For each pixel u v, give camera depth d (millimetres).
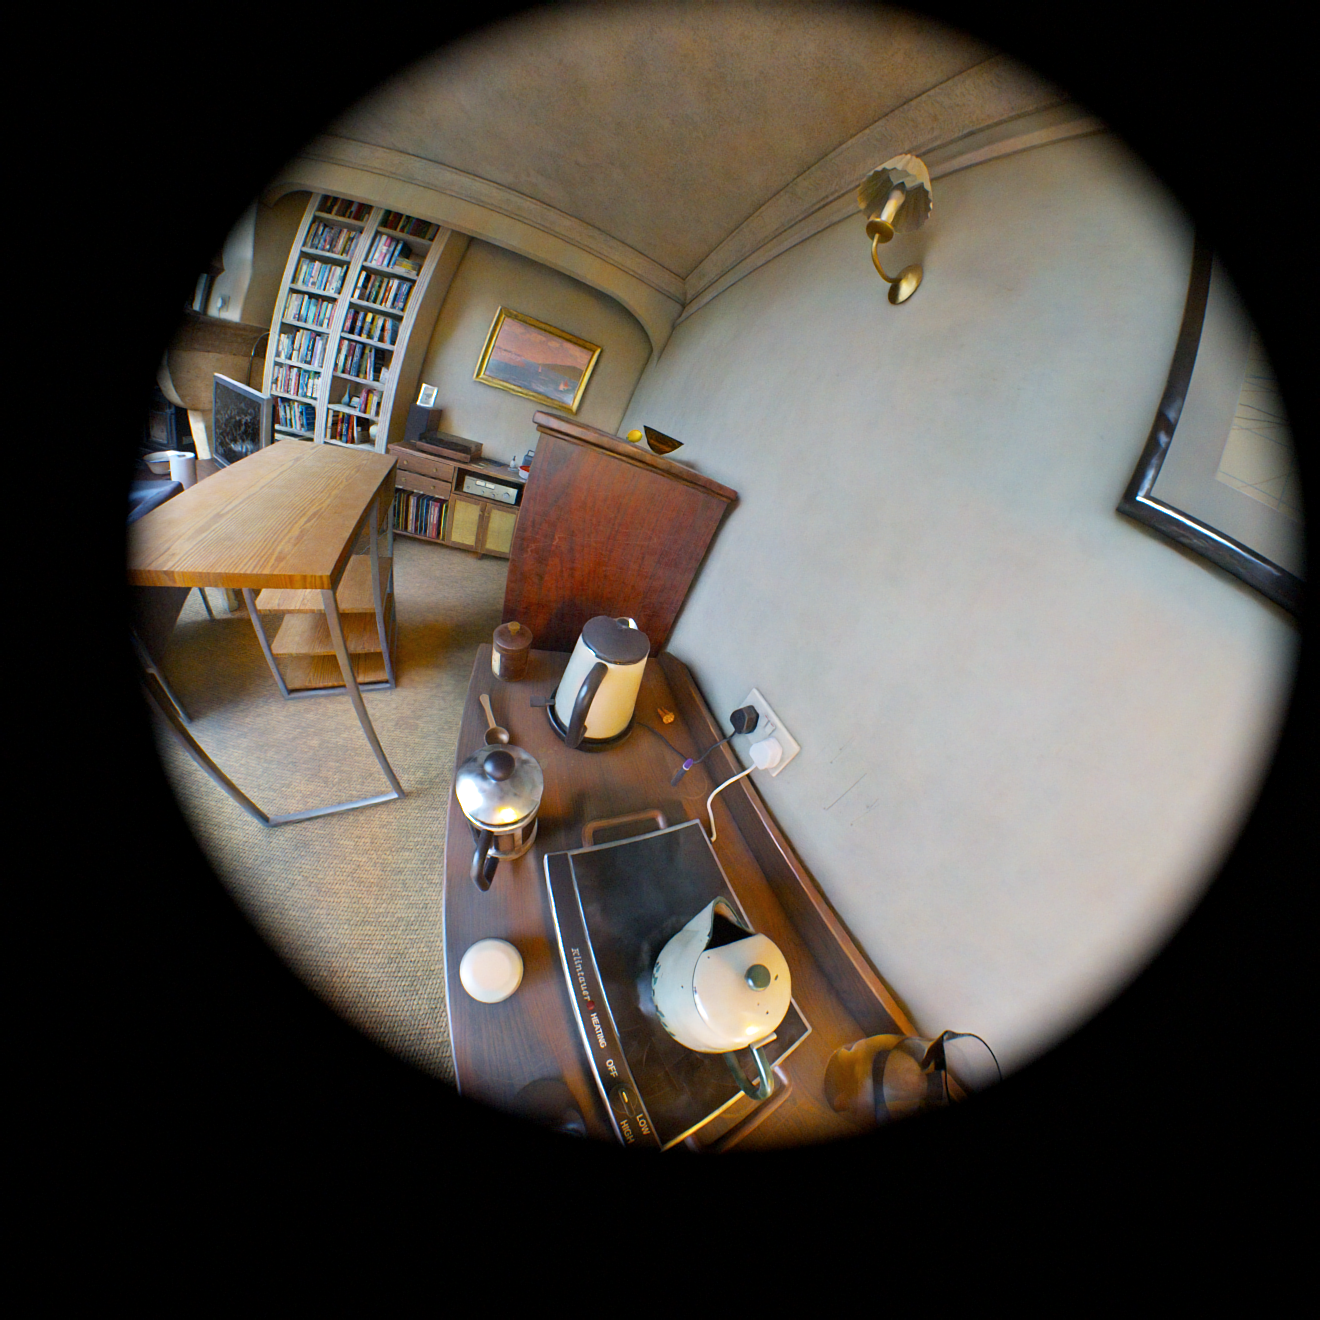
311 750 447
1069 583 186
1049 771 157
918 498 345
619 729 470
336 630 336
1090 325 150
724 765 479
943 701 269
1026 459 232
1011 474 246
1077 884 88
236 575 161
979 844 180
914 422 360
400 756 678
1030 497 227
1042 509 216
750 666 544
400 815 521
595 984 129
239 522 200
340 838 334
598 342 2035
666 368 1630
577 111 396
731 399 832
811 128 387
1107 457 157
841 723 368
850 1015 139
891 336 401
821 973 197
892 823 264
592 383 2191
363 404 1160
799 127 395
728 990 113
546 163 657
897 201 269
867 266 455
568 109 383
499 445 2070
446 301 1312
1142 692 109
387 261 810
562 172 723
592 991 121
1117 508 147
